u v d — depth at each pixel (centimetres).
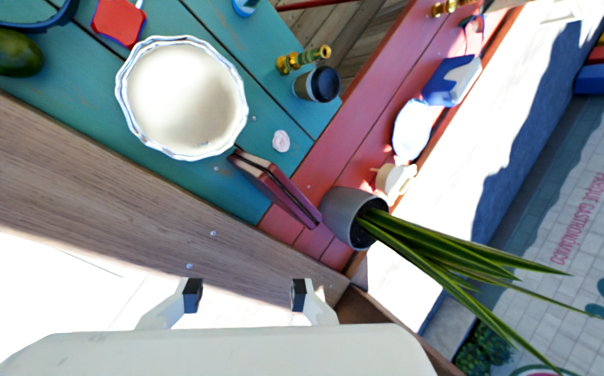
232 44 42.0
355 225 55.9
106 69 34.1
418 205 83.7
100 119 35.3
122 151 37.8
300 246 64.9
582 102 496.5
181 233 41.5
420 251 44.2
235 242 47.9
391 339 12.8
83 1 31.1
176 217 40.3
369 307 66.7
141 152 39.2
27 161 29.0
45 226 31.5
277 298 58.7
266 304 57.2
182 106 39.2
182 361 10.5
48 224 31.6
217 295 166.1
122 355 10.4
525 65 337.3
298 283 17.1
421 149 80.1
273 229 58.3
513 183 458.1
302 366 11.0
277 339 12.0
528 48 327.0
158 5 35.2
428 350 55.2
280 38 46.3
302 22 144.1
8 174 28.4
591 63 481.1
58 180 31.0
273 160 53.0
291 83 50.2
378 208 59.2
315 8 146.1
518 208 472.1
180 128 39.9
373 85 63.0
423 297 371.2
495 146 359.5
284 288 59.1
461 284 43.2
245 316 184.8
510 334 35.0
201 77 39.5
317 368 11.0
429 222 311.0
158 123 38.0
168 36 36.9
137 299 137.0
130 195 35.8
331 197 60.6
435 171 83.6
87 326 126.8
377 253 77.9
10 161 28.2
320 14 149.0
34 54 27.1
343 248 75.4
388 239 47.1
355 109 61.9
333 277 68.7
